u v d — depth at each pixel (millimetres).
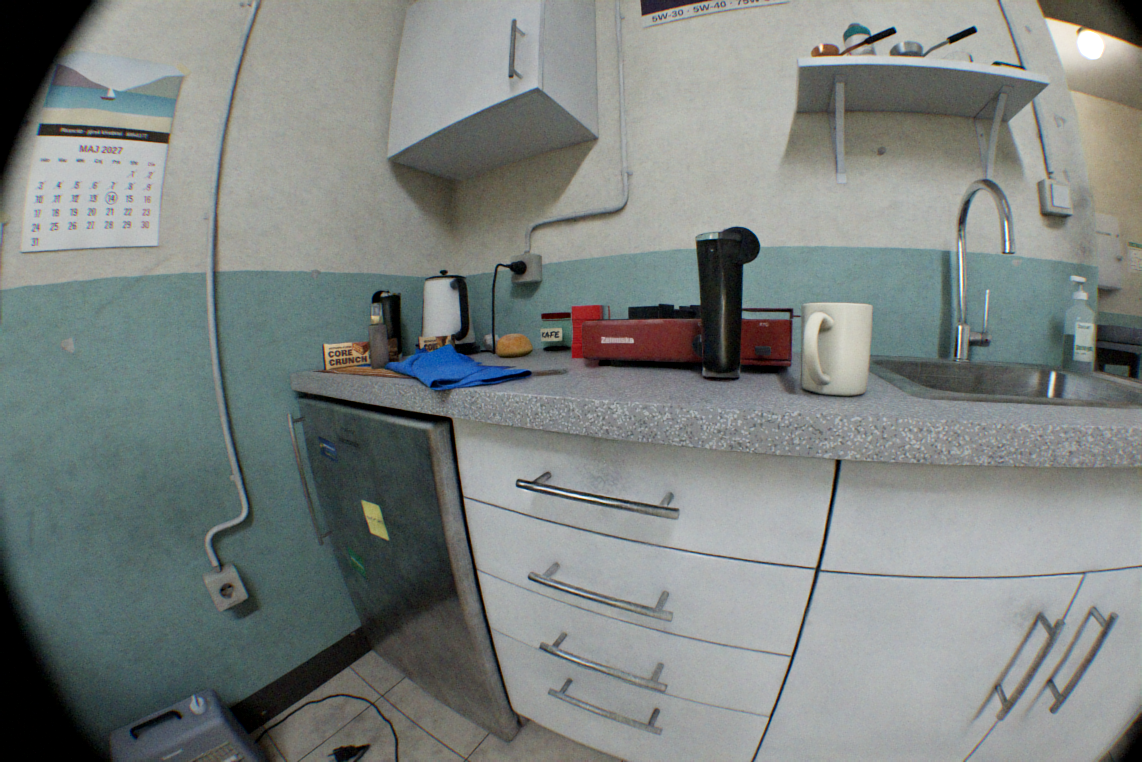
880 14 544
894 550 302
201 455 534
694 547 398
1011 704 201
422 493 534
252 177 581
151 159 355
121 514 353
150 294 419
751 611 379
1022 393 500
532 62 653
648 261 934
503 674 617
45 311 214
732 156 797
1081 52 582
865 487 310
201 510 522
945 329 654
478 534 551
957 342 584
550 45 675
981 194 556
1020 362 574
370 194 894
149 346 427
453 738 651
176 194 429
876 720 319
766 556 363
